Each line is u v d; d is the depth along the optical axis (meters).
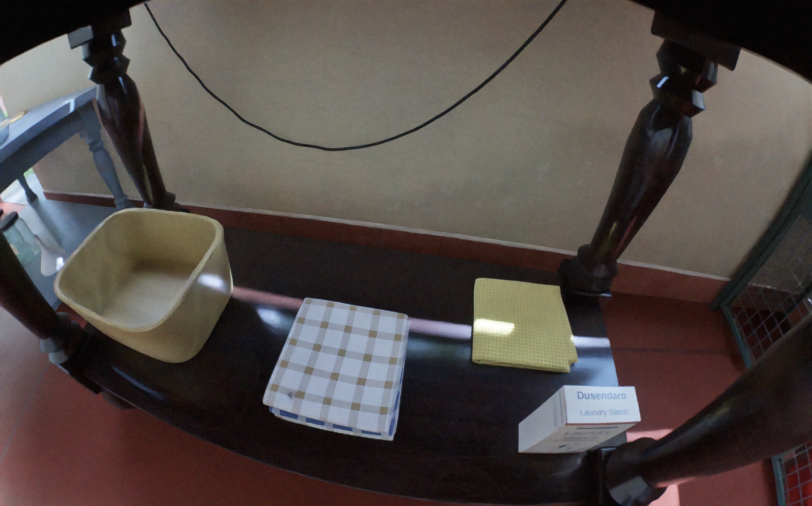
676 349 0.625
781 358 0.105
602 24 0.379
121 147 0.438
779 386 0.098
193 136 0.673
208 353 0.418
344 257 0.568
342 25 0.471
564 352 0.421
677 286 0.709
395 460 0.331
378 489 0.305
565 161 0.572
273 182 0.737
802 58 0.087
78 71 0.548
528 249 0.729
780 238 0.448
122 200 0.715
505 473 0.315
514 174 0.617
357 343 0.402
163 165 0.750
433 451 0.339
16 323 0.580
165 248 0.518
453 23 0.442
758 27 0.127
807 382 0.076
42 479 0.318
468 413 0.374
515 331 0.451
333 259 0.564
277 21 0.474
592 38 0.401
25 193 0.795
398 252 0.580
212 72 0.554
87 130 0.542
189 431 0.331
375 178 0.686
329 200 0.748
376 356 0.390
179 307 0.343
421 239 0.768
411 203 0.715
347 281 0.529
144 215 0.475
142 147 0.467
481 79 0.501
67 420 0.439
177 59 0.534
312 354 0.387
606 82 0.446
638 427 0.499
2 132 0.319
